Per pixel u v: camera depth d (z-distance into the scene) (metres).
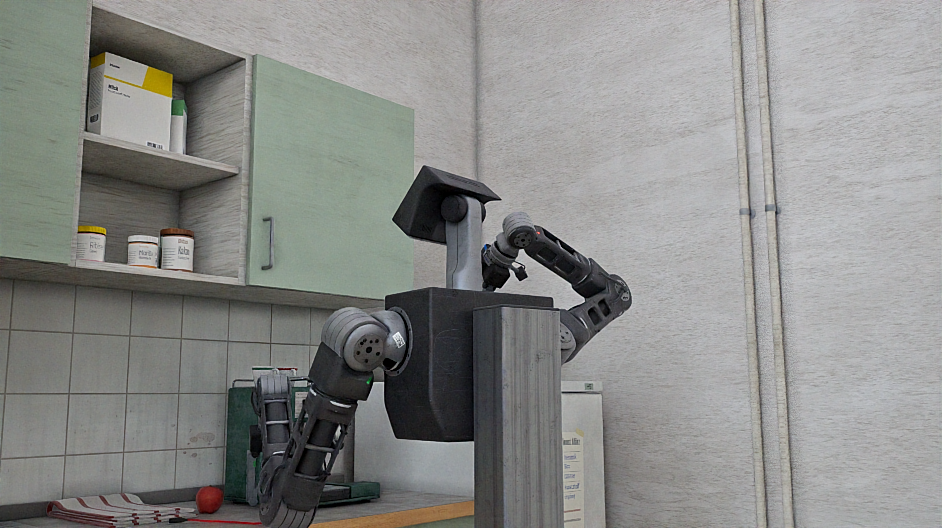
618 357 2.943
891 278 2.400
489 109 3.455
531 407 1.461
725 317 2.706
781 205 2.628
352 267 2.442
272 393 1.781
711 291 2.747
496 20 3.484
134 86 2.156
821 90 2.587
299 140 2.341
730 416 2.660
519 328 1.467
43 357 2.081
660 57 2.964
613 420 2.928
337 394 1.487
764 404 2.595
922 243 2.358
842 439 2.438
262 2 2.720
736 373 2.663
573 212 3.131
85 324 2.167
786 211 2.616
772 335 2.602
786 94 2.656
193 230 2.334
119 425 2.208
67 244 1.830
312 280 2.327
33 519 1.993
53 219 1.813
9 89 1.771
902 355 2.360
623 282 2.053
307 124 2.369
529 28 3.365
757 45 2.676
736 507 2.617
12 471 2.002
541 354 1.489
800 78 2.633
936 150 2.361
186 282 2.112
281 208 2.272
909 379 2.342
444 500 2.319
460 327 1.523
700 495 2.696
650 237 2.913
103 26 2.057
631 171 2.990
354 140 2.498
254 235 2.197
